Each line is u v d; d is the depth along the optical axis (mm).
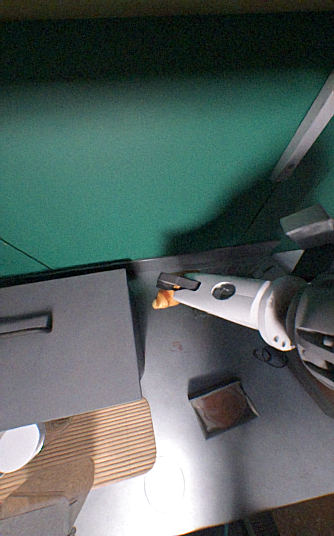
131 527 226
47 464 266
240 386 318
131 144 210
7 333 253
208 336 397
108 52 142
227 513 230
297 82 182
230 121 205
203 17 135
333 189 352
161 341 394
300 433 279
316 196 363
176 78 163
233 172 272
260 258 570
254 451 268
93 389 224
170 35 140
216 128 209
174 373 348
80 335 276
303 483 244
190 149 227
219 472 255
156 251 463
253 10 130
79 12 115
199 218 364
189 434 284
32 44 133
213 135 216
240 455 265
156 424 295
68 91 159
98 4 107
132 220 334
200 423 290
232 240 479
